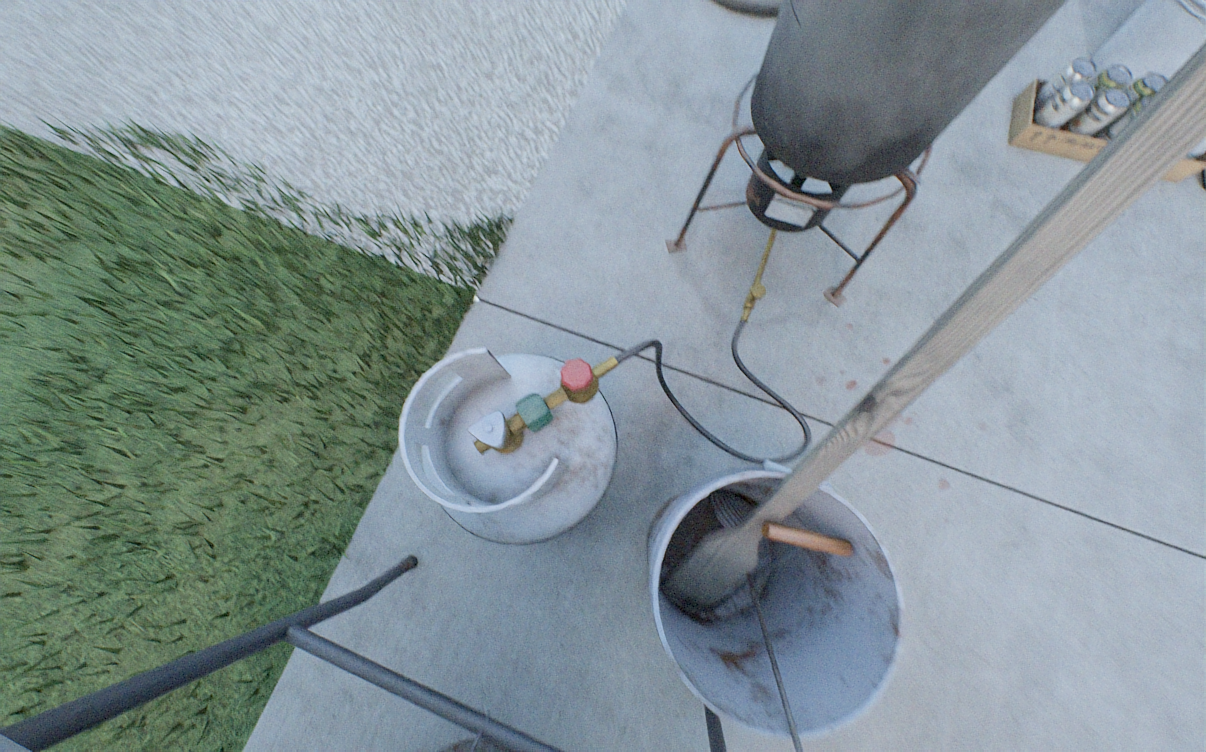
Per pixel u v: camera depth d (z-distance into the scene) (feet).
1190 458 2.849
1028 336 3.091
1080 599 2.652
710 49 3.844
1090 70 3.166
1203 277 3.173
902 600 1.590
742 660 2.057
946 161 3.484
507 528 1.849
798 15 1.711
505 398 1.901
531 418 1.672
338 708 2.602
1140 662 2.559
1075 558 2.712
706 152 3.564
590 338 3.191
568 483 1.841
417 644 2.680
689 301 3.226
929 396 2.998
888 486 2.851
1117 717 2.492
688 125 3.638
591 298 3.252
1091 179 0.831
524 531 1.861
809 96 1.846
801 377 3.055
